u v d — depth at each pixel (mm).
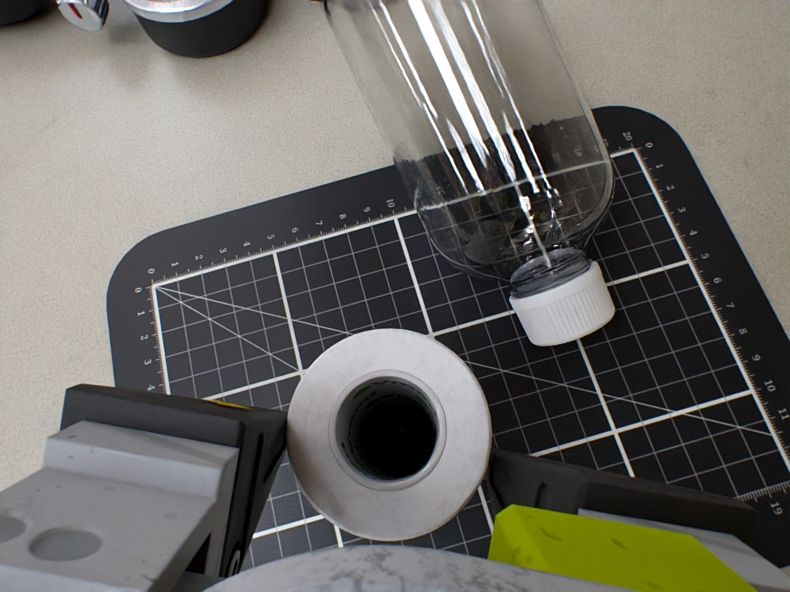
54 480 62
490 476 121
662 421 175
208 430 73
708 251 191
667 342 183
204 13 213
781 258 191
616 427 176
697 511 73
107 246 214
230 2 216
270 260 203
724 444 172
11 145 233
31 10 241
